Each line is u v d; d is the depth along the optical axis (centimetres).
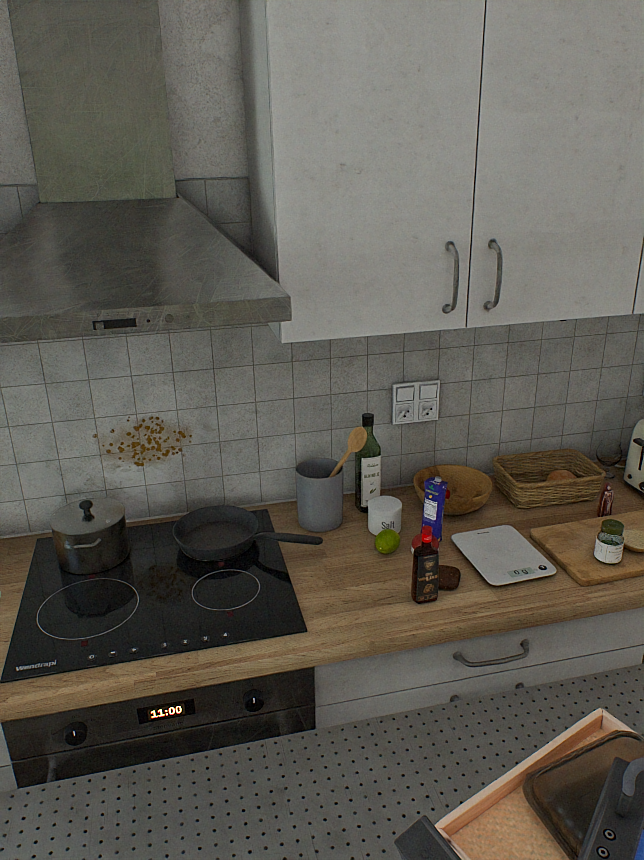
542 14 129.9
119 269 124.1
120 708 135.8
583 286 152.8
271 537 166.8
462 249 143.4
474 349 191.2
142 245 128.0
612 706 136.5
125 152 131.6
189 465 184.9
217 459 186.1
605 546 159.6
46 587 159.4
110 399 173.6
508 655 157.2
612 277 153.6
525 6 128.7
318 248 136.6
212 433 183.1
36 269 121.9
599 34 133.6
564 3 130.1
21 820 116.2
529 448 207.6
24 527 181.0
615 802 48.5
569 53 133.6
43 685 131.9
